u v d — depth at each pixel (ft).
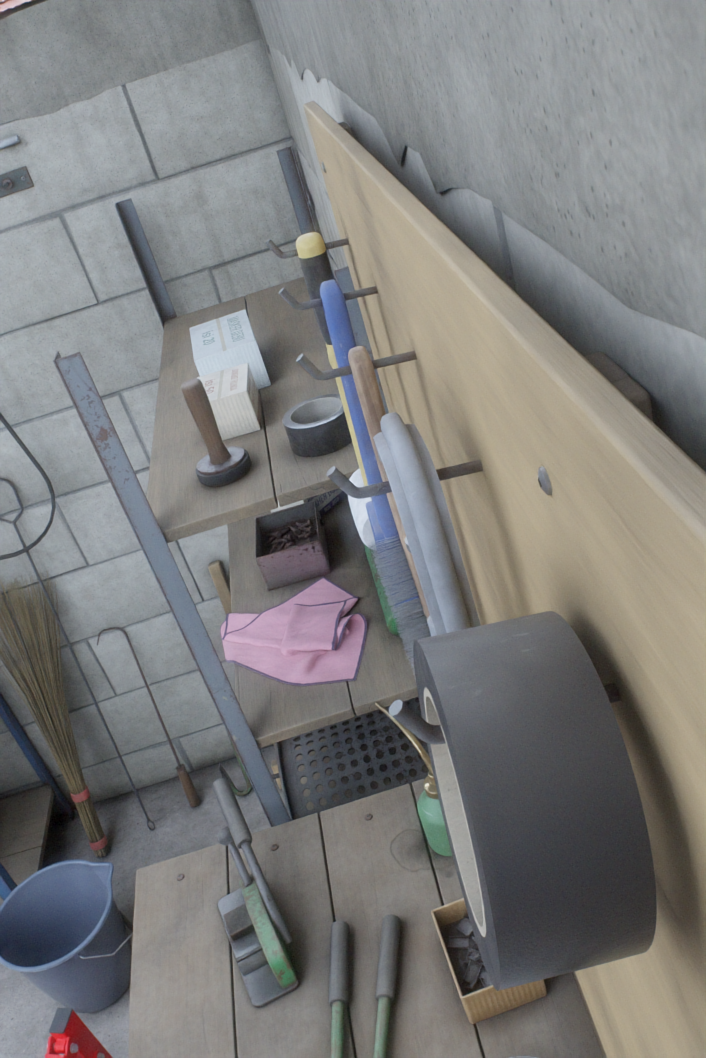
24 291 6.980
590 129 0.878
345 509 6.650
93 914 7.834
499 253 1.429
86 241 6.879
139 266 6.746
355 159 1.951
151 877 4.750
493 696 0.928
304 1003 3.942
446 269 1.242
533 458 1.057
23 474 7.663
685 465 0.673
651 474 0.677
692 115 0.673
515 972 0.914
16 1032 7.376
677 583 0.680
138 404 7.531
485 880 0.867
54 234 6.822
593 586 0.958
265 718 5.018
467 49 1.221
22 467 7.633
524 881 0.868
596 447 0.781
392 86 1.861
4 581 8.100
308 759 6.081
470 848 1.148
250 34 6.387
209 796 9.101
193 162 6.731
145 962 4.324
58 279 6.977
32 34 6.168
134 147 6.623
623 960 1.651
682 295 0.805
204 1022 3.983
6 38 6.147
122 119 6.524
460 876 1.147
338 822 4.722
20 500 7.710
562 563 1.081
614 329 1.014
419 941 4.047
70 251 6.896
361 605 5.633
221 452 4.471
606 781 0.879
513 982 0.935
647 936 0.918
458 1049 3.595
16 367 7.241
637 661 0.874
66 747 8.414
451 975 3.873
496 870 0.866
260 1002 3.973
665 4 0.646
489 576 1.866
